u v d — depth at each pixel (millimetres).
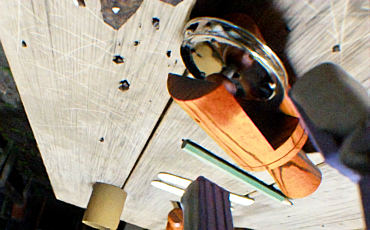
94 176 419
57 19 163
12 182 4550
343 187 243
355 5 112
